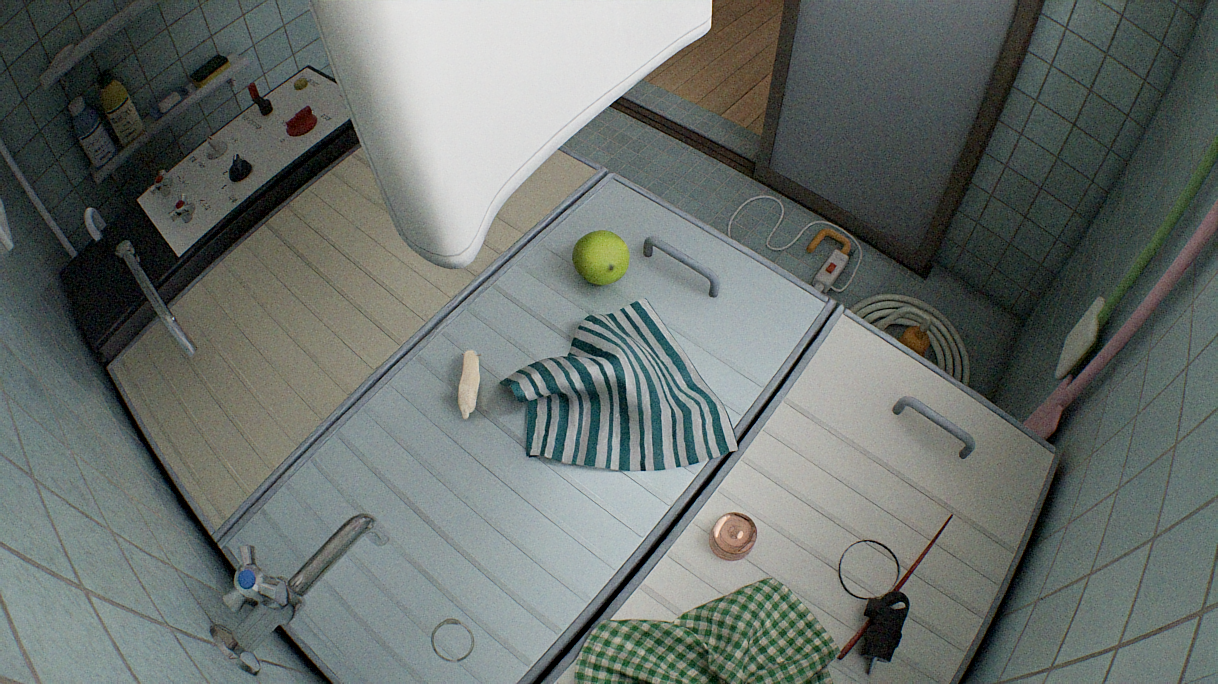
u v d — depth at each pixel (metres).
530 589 0.643
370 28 0.342
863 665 0.587
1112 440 0.588
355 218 0.920
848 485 0.698
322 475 0.707
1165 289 0.567
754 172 1.829
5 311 0.463
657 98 2.046
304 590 0.478
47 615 0.212
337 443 0.730
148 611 0.348
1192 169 0.639
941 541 0.655
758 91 2.075
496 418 0.748
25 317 0.531
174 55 1.283
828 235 1.710
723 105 2.030
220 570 0.620
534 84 0.529
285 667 0.528
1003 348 1.533
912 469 0.706
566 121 0.592
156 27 1.192
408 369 0.784
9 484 0.267
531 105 0.538
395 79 0.375
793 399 0.759
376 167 0.452
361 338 0.808
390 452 0.725
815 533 0.670
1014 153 1.298
